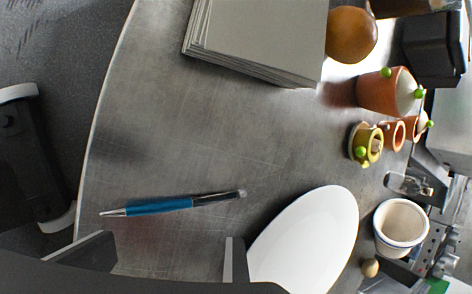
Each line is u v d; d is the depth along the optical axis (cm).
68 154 85.7
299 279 32.1
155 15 16.1
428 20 31.6
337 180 32.3
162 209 18.5
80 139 87.5
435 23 30.4
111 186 16.9
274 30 16.6
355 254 42.5
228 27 14.7
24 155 62.1
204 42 14.3
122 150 16.9
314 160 28.6
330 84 27.7
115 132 16.4
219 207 22.5
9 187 61.7
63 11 72.8
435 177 76.9
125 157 17.1
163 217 19.7
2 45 62.7
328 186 28.5
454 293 171.2
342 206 32.7
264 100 22.9
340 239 35.6
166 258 20.5
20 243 77.5
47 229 69.2
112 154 16.6
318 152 28.7
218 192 22.1
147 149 18.0
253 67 18.0
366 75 28.9
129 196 17.8
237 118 21.7
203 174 21.0
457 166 58.7
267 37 16.4
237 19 14.9
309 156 27.9
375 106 28.2
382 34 33.3
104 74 87.8
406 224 40.8
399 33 37.0
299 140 26.4
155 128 18.0
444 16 28.9
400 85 24.2
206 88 19.6
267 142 24.0
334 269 36.5
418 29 33.3
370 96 28.0
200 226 21.8
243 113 21.9
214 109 20.3
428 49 32.4
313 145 27.9
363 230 41.7
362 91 29.0
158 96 17.6
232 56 16.2
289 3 16.8
